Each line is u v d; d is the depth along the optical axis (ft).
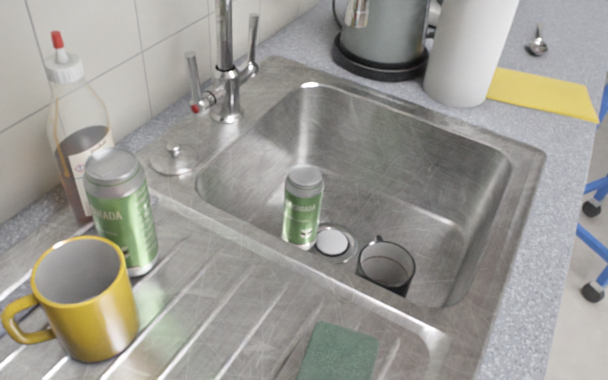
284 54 3.091
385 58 2.864
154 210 2.077
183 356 1.616
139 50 2.256
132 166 1.552
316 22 3.454
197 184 2.213
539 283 1.921
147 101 2.442
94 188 1.508
